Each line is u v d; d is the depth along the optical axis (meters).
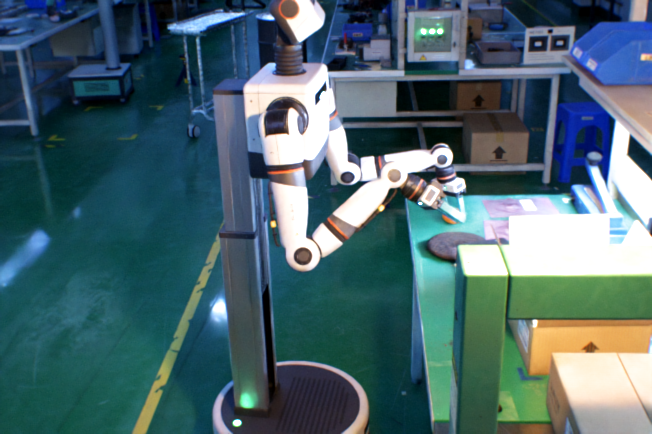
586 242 2.005
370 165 2.523
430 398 1.728
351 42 5.331
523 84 5.748
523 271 1.114
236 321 2.409
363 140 6.093
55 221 4.776
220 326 3.579
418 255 2.390
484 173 5.304
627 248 1.172
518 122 5.385
